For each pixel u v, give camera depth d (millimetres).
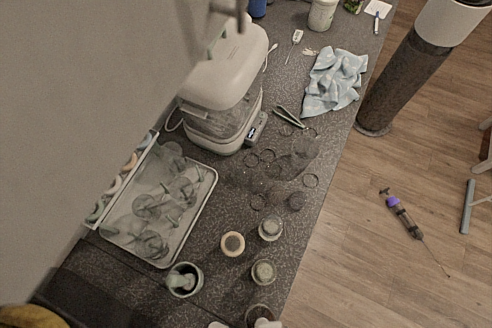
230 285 727
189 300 715
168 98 303
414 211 1716
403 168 1837
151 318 699
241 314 699
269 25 1127
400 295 1524
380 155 1880
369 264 1593
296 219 796
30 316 437
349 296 1527
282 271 739
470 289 1529
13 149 165
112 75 213
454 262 1588
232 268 745
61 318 464
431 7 1184
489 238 1639
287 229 785
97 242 781
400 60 1427
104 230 789
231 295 717
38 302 475
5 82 146
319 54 1006
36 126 172
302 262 1605
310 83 950
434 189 1772
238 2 281
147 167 870
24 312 441
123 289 729
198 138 832
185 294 658
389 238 1651
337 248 1634
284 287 723
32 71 156
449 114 2004
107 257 763
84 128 209
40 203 200
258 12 1108
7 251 191
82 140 212
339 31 1105
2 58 140
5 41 138
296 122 932
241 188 839
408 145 1907
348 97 956
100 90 208
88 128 213
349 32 1102
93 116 213
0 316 443
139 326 597
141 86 252
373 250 1625
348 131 914
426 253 1612
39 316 439
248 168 866
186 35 285
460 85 2110
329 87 929
